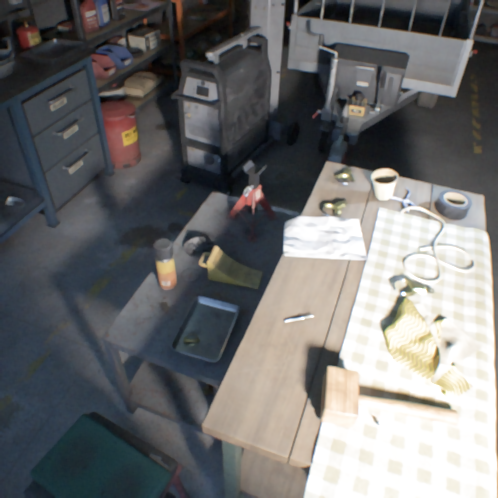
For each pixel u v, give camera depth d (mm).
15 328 2105
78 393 1863
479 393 1023
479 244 1426
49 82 2334
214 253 1648
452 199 1595
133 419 1786
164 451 1692
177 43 4757
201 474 1632
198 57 4559
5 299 2240
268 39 2909
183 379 1788
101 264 2451
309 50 3328
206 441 1728
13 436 1709
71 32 2985
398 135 3675
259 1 2780
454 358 1098
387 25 4233
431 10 4278
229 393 1024
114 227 2692
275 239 1860
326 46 3264
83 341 2064
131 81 3788
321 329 1170
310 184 3092
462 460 911
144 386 1759
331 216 1534
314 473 895
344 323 1187
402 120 3890
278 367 1080
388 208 1577
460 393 1026
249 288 1649
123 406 1827
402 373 1070
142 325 1508
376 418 981
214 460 1672
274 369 1076
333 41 3223
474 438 940
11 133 2380
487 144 3614
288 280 1301
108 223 2719
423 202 1611
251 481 1396
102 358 1998
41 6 2911
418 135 3688
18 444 1686
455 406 1004
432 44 2995
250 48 2845
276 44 2954
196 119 2681
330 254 1387
